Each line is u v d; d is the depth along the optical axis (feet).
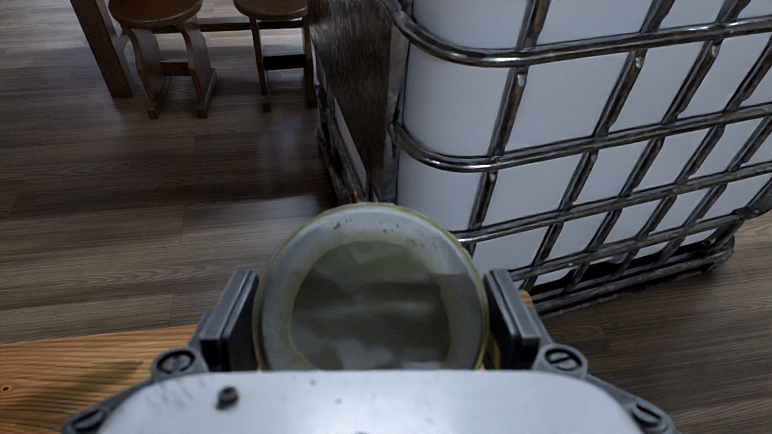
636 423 0.368
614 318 5.067
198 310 4.897
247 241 5.469
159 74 6.821
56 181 5.901
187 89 7.167
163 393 0.304
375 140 3.330
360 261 0.538
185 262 5.252
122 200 5.760
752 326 5.079
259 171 6.169
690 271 5.421
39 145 6.283
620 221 4.087
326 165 6.227
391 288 0.531
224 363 0.434
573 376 0.392
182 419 0.285
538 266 4.100
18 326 4.686
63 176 5.959
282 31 8.303
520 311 0.463
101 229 5.476
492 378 0.319
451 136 2.830
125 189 5.872
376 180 3.540
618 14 2.436
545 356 0.425
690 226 4.470
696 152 3.645
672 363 4.773
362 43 3.136
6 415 1.923
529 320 0.449
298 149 6.459
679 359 4.804
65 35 7.945
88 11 5.991
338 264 0.538
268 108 6.862
